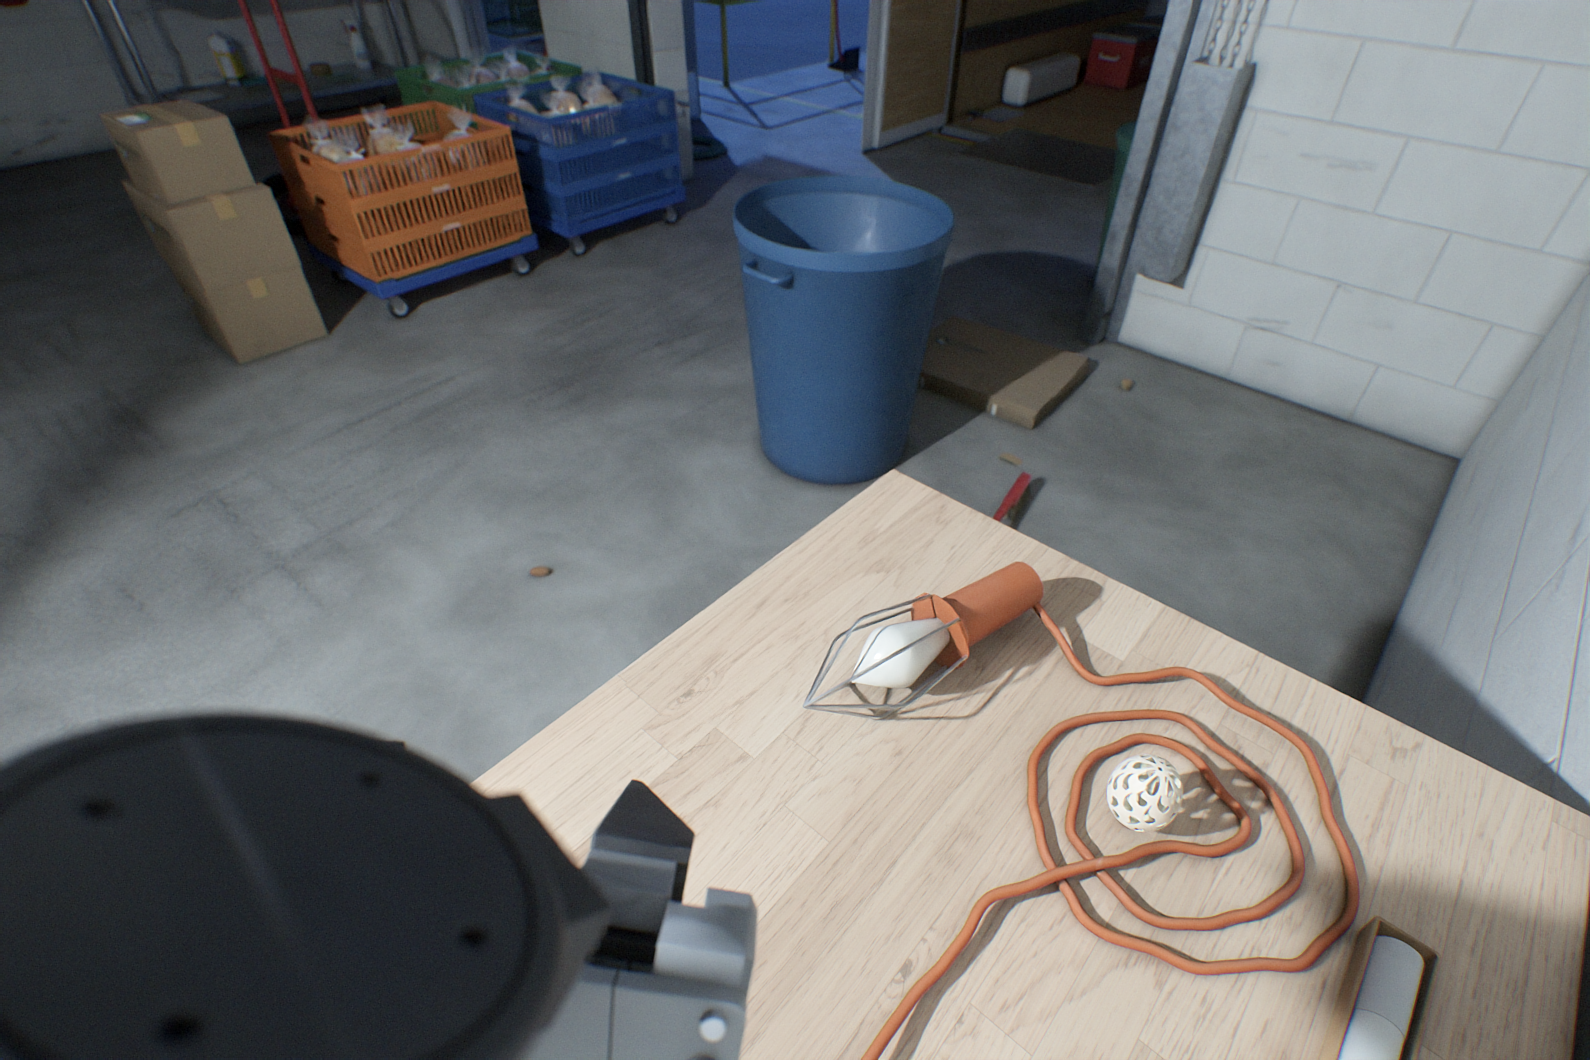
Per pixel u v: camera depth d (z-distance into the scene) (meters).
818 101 5.648
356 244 2.815
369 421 2.488
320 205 2.858
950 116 5.299
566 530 2.119
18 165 4.229
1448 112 2.086
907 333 2.002
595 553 2.054
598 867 0.195
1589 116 1.926
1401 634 1.743
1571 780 0.633
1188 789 0.548
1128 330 2.943
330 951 0.072
